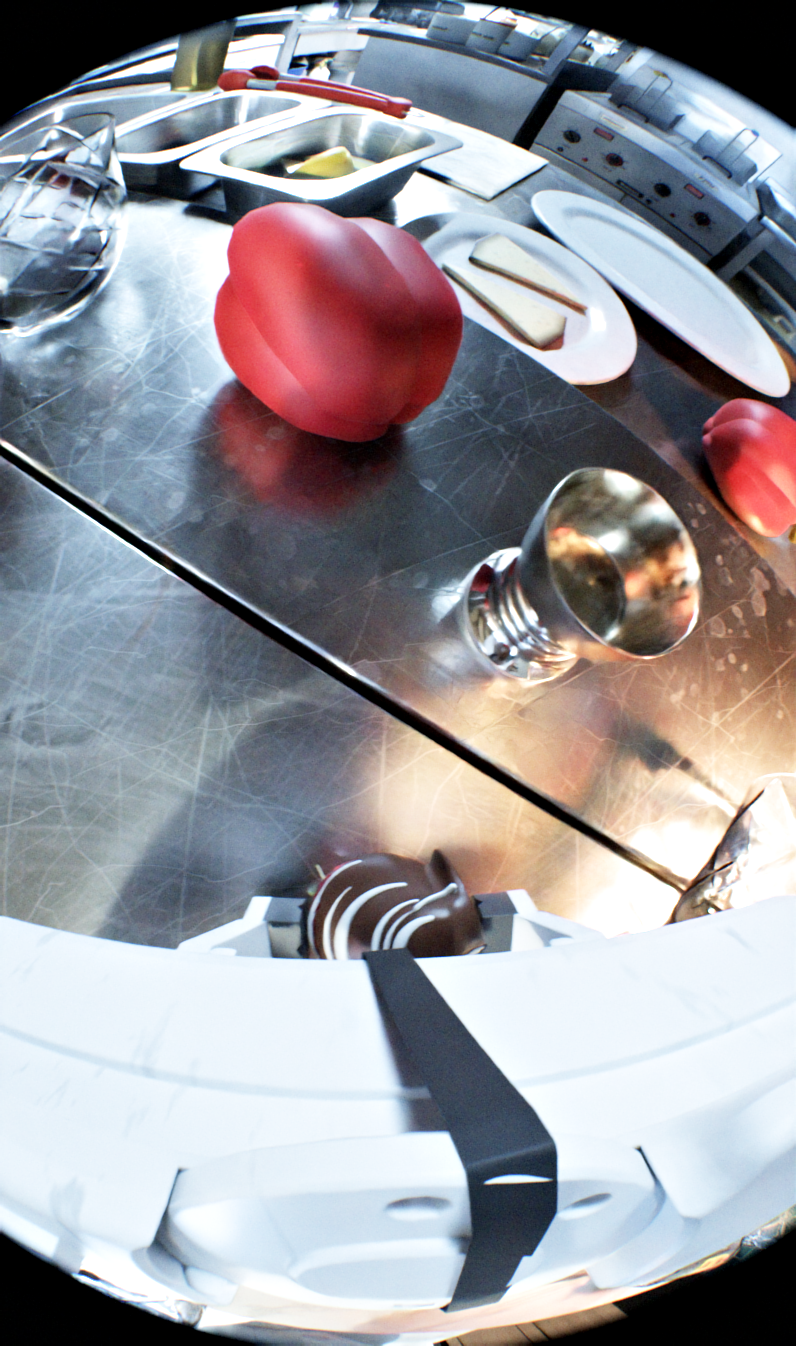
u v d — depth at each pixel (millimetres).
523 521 199
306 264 117
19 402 157
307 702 170
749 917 89
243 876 158
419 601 184
